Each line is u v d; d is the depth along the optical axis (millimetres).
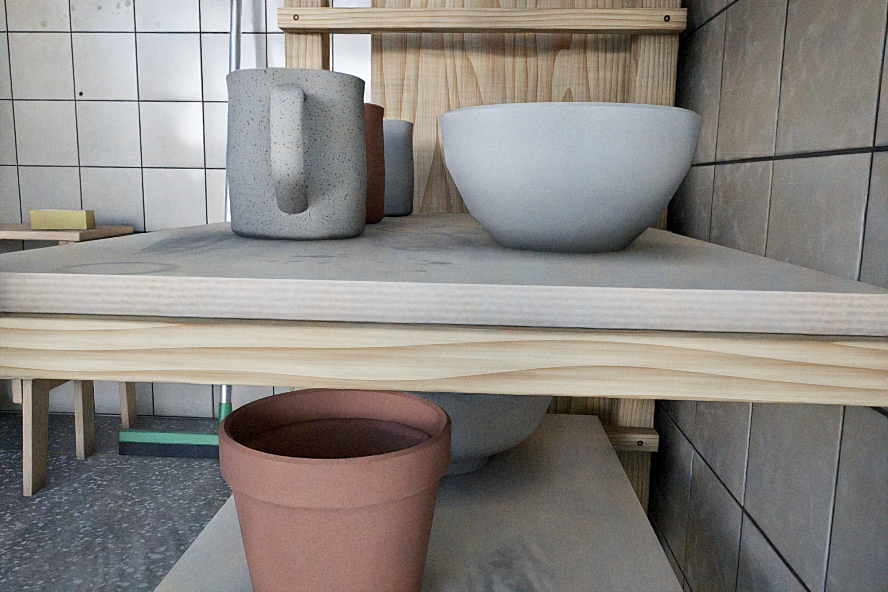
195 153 1686
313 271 279
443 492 649
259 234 418
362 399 506
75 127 1694
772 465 575
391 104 908
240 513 414
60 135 1699
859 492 443
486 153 352
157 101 1674
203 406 1783
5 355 256
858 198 453
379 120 589
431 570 518
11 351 256
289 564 396
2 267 276
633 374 243
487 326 254
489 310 254
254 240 418
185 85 1663
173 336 251
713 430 720
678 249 405
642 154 339
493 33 887
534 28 791
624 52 881
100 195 1716
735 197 675
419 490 399
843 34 478
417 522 415
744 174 653
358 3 1611
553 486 666
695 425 780
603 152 334
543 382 246
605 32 804
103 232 1547
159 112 1676
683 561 813
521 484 670
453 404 605
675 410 861
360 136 435
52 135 1701
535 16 788
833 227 484
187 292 260
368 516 389
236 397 1774
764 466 591
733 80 689
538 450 756
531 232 367
